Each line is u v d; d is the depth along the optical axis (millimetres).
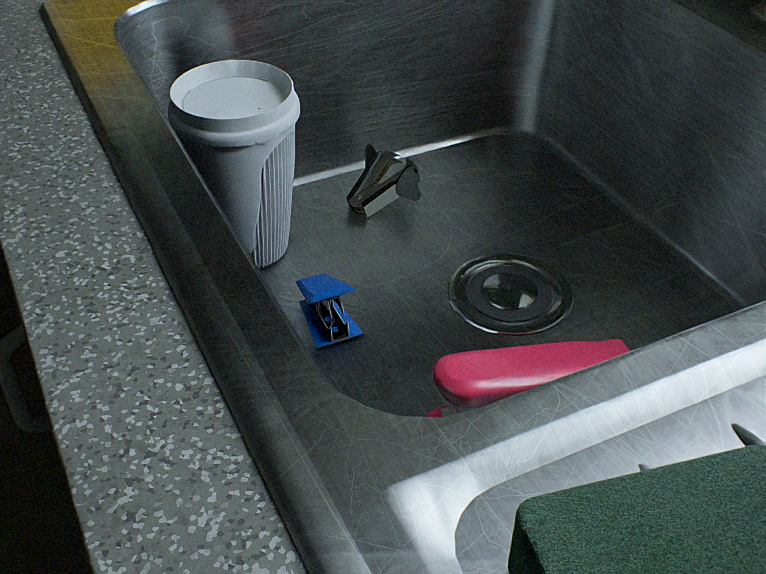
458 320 651
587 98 770
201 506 325
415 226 736
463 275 687
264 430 347
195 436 350
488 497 333
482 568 311
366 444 344
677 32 660
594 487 295
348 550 308
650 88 699
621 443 353
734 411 365
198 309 399
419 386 603
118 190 475
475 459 339
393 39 753
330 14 716
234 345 382
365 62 753
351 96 764
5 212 460
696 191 680
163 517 322
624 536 281
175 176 480
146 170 483
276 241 685
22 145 508
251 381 366
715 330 391
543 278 687
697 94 657
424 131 816
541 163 806
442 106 810
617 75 729
